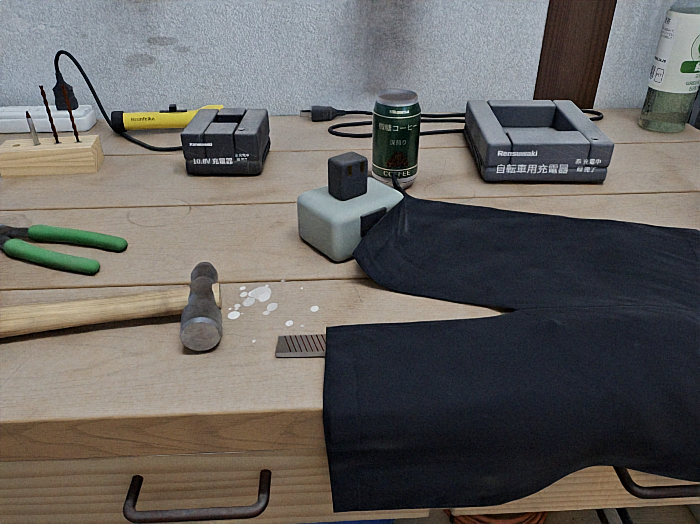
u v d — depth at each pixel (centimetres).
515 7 83.0
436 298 47.9
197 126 67.8
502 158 64.9
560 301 45.5
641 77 89.4
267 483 44.0
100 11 80.5
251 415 37.8
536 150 64.3
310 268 51.9
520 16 83.7
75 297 48.3
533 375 39.0
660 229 55.3
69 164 69.6
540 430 38.5
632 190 65.4
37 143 69.5
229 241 56.1
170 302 44.3
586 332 40.2
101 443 38.5
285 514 48.3
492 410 38.0
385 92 63.4
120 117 79.2
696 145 77.1
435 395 38.1
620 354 39.3
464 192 65.1
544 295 46.8
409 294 48.4
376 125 62.3
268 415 37.8
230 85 86.9
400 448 39.1
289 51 84.7
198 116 71.0
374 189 54.3
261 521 48.6
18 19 80.5
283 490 46.5
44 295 48.6
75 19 80.9
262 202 63.4
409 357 40.4
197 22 81.9
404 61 86.3
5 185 67.4
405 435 38.3
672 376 38.7
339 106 89.5
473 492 41.6
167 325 45.0
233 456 44.0
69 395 38.7
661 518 113.7
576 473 47.3
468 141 76.0
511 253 53.3
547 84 88.8
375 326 43.1
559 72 87.9
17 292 49.0
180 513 41.8
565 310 43.5
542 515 97.7
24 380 40.0
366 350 41.0
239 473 45.1
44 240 55.7
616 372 38.8
